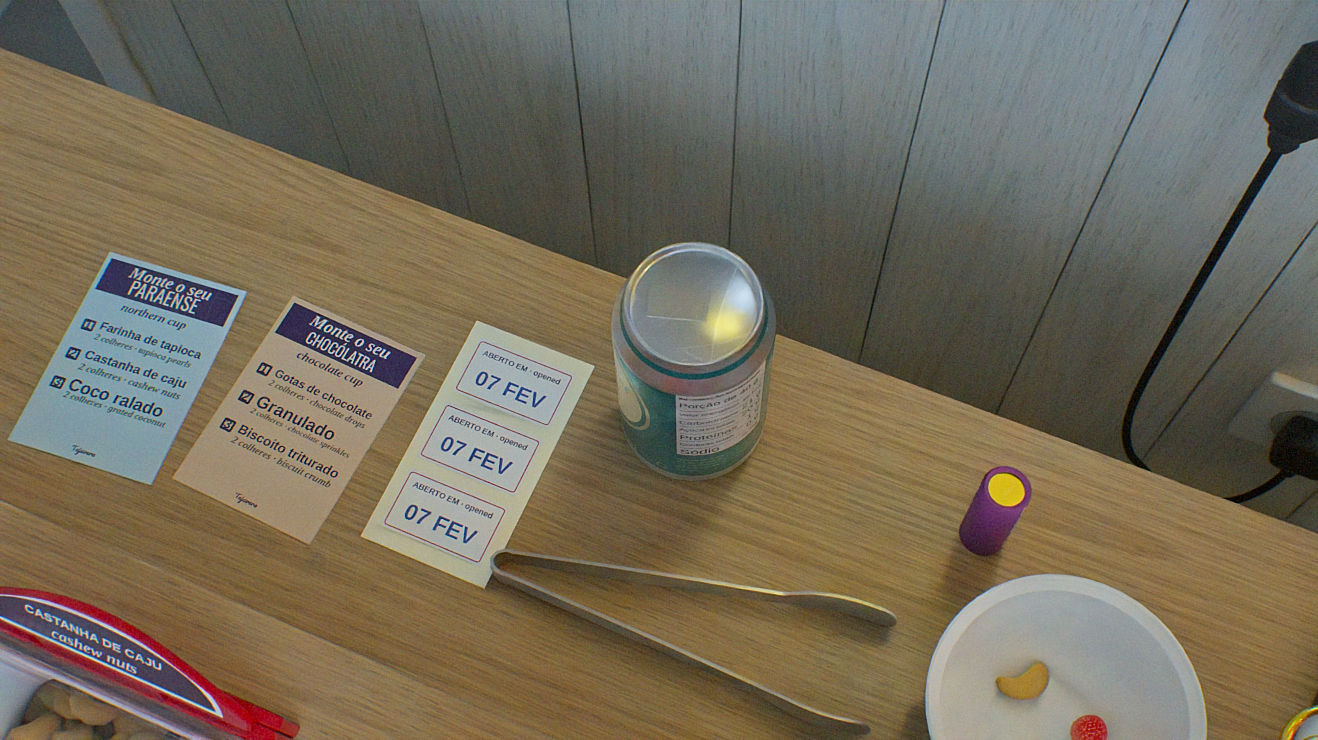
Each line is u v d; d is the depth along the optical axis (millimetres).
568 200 1108
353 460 695
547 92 989
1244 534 676
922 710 644
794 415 703
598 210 1103
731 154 965
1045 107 800
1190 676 602
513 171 1103
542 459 694
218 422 704
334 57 1064
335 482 690
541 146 1055
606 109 979
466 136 1086
